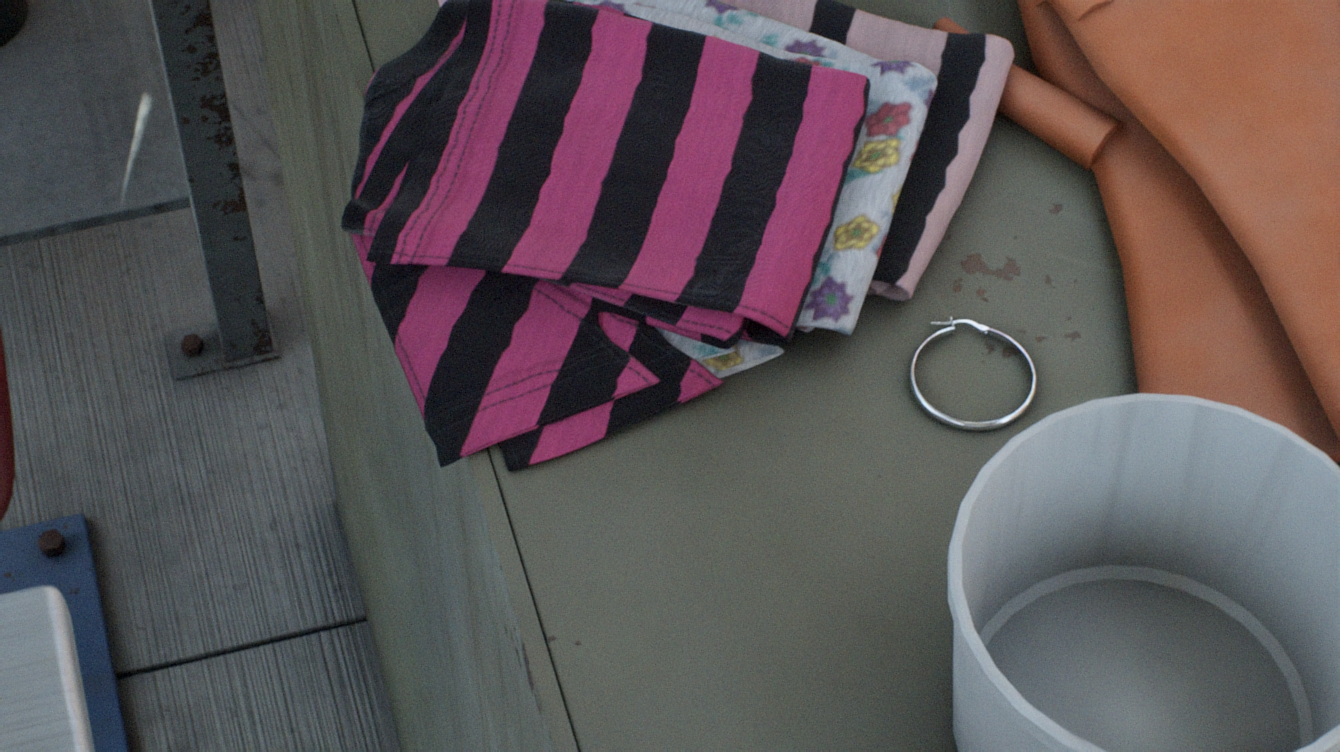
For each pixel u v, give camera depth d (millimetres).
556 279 810
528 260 815
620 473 797
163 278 1941
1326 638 730
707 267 814
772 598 771
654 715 748
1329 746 654
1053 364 824
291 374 1889
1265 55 869
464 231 825
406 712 1523
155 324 1915
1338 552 714
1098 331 832
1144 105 859
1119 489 745
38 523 1798
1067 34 894
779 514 789
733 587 774
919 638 764
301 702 1729
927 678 756
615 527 786
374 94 877
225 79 2061
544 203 834
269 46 1384
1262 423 713
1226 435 722
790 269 811
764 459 801
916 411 813
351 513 1643
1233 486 734
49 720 507
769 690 753
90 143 1824
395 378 1024
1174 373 811
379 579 1486
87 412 1867
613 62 862
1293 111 856
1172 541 760
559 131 847
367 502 1429
